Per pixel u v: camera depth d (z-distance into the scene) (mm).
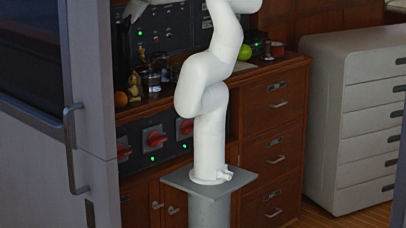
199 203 1975
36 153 1747
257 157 2710
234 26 1732
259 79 2557
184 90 1804
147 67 2346
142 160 2308
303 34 3488
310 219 3254
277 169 2839
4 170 1939
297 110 2833
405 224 998
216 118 1899
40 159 1738
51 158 1690
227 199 1997
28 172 1816
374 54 3010
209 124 1899
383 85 3104
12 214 1985
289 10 3346
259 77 2550
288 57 2772
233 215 2696
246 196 2729
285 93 2736
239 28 1745
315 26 3550
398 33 3317
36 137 1722
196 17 2710
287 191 2944
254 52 2795
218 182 1953
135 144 2264
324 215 3290
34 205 1846
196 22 2717
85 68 1458
